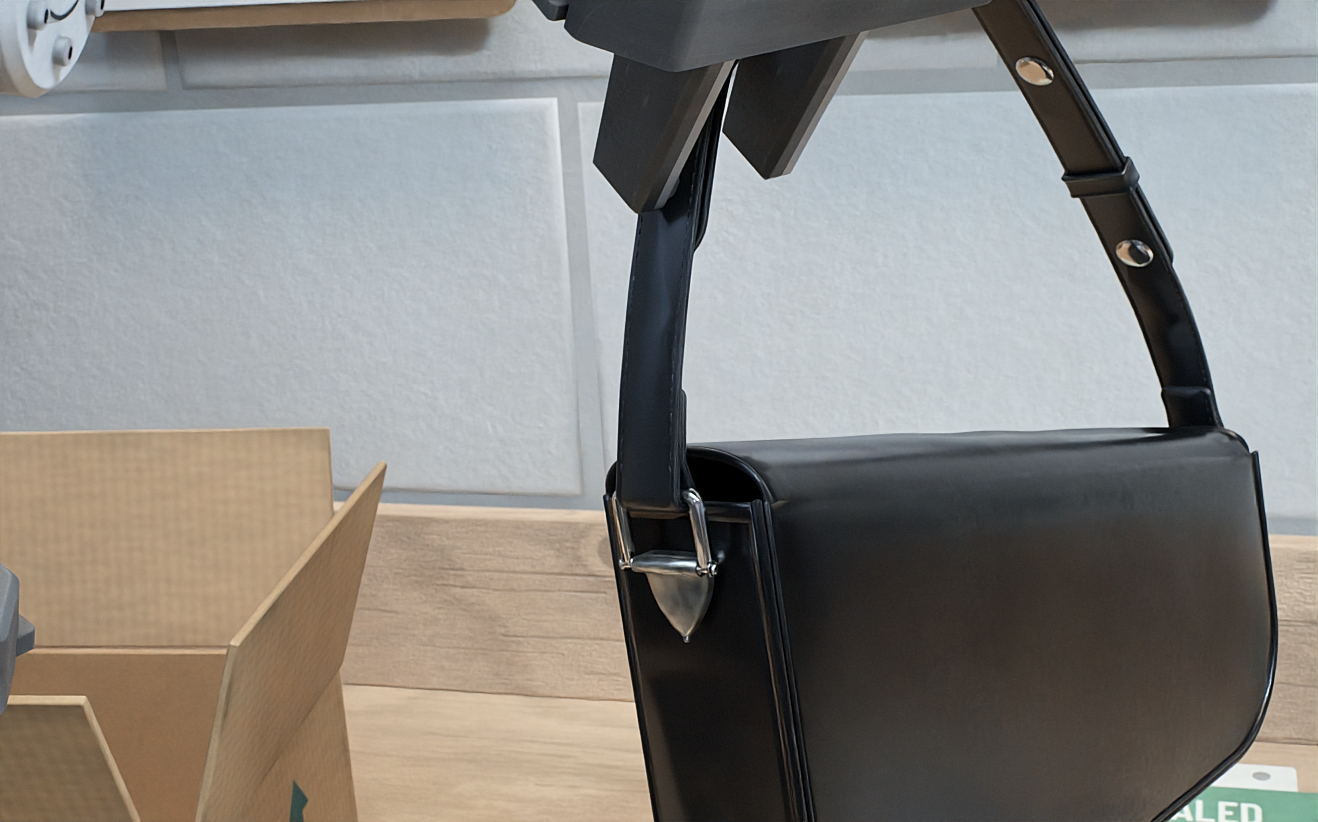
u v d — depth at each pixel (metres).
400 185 0.952
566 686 0.999
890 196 0.890
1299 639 0.887
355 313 0.981
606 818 0.880
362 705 1.010
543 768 0.930
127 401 1.034
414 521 0.992
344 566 0.755
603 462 0.973
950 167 0.878
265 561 0.822
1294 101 0.830
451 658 1.012
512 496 0.993
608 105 0.450
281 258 0.982
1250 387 0.874
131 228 1.000
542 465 0.980
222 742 0.633
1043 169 0.867
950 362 0.907
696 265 0.925
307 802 0.779
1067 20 0.843
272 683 0.685
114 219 1.001
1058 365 0.894
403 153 0.946
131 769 0.851
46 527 0.837
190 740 0.842
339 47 0.938
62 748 0.595
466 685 1.015
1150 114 0.847
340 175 0.959
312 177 0.963
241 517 0.823
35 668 0.842
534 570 0.982
